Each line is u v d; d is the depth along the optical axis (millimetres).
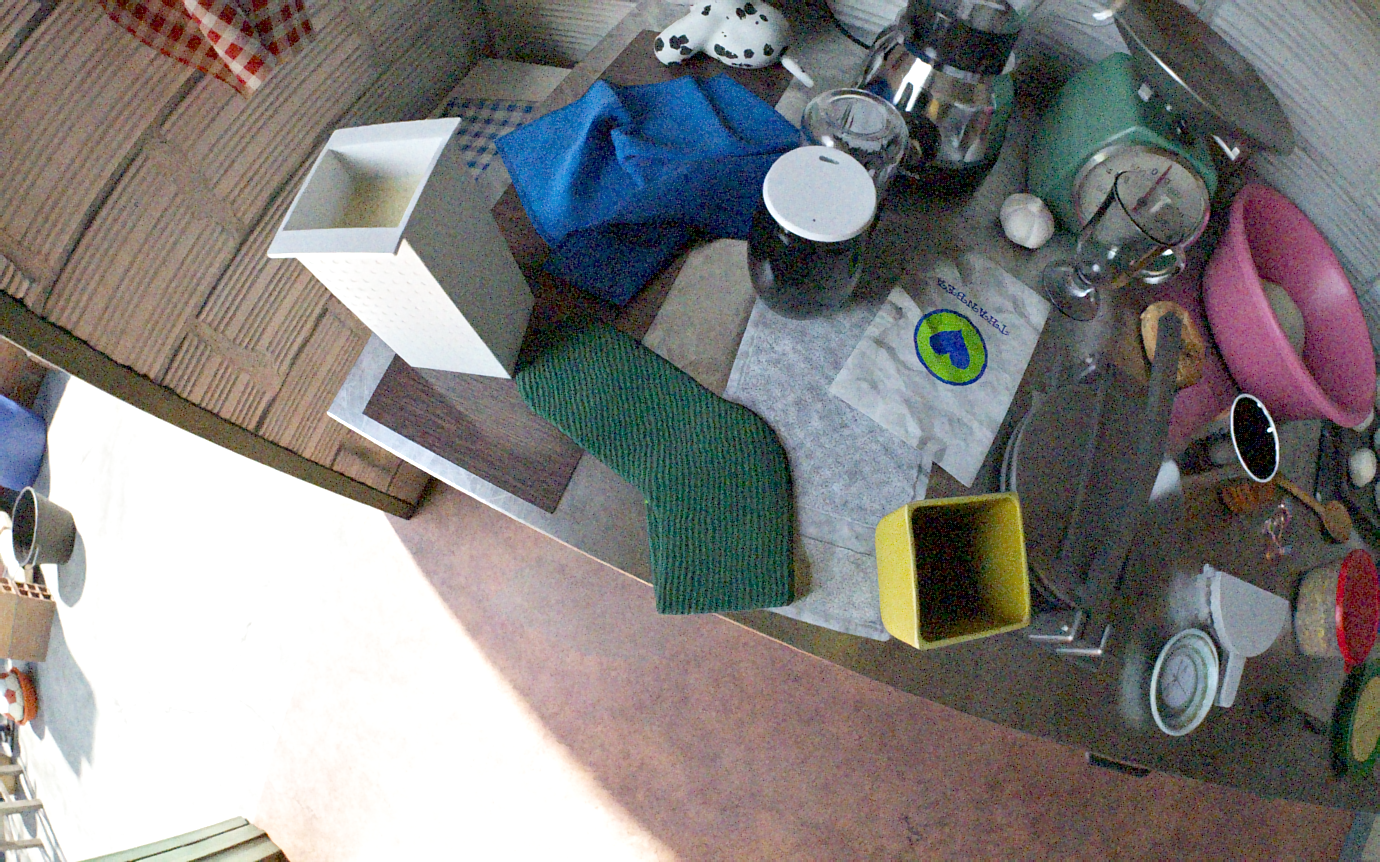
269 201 600
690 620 1211
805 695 1155
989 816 1040
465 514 1291
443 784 1108
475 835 1071
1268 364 369
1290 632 354
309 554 1270
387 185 321
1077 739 355
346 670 1185
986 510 355
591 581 1241
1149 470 326
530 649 1201
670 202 466
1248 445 352
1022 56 513
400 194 319
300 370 788
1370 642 267
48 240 299
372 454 1078
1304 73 261
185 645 1194
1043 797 1040
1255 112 286
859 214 330
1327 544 375
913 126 424
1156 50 331
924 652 385
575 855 1058
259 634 1208
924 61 387
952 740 1104
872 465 423
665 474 417
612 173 510
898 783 1084
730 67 557
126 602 1227
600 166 510
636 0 681
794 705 1150
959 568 381
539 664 1191
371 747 1131
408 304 344
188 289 524
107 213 365
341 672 1183
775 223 340
